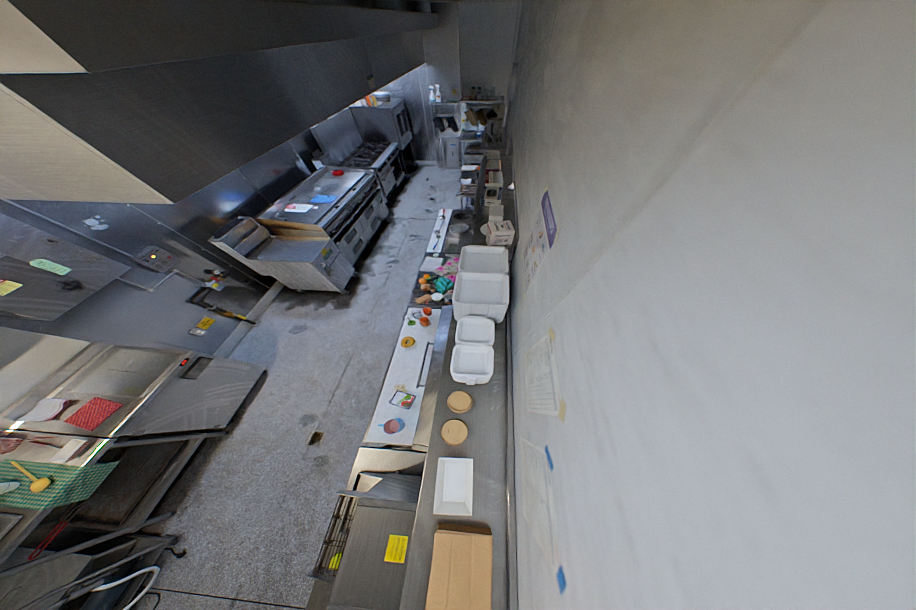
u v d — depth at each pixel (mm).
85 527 1549
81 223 1599
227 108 1153
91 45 585
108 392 1520
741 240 150
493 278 1037
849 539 98
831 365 108
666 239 212
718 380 156
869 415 96
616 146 311
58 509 1612
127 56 643
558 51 670
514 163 1611
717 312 161
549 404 476
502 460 772
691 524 165
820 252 114
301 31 1193
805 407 115
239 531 1705
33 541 1528
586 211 385
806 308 118
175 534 1699
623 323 262
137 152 873
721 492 148
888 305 94
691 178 191
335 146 3866
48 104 691
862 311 100
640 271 242
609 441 268
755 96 150
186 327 2233
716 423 155
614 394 267
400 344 1735
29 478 1246
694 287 180
